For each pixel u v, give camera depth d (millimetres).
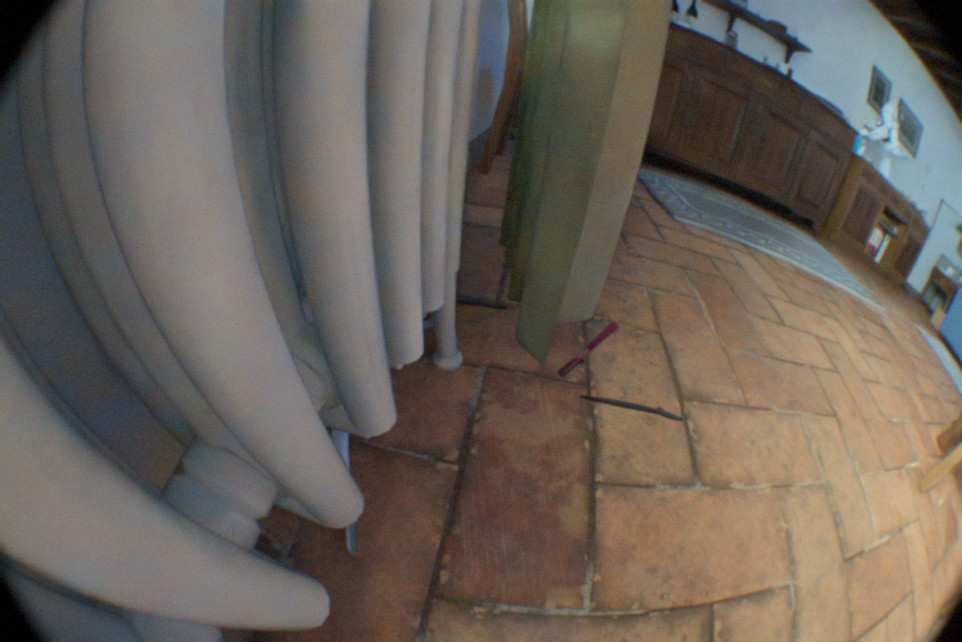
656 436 357
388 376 171
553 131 240
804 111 1095
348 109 79
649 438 354
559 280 298
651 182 1335
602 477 316
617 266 657
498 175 1061
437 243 237
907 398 422
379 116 123
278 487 124
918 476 236
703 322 545
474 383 397
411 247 175
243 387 66
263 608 61
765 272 799
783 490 289
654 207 1041
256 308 64
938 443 273
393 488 289
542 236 295
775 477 305
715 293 636
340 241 105
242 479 106
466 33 176
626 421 372
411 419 350
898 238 1298
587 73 189
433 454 322
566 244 276
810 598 168
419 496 286
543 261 305
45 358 59
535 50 298
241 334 61
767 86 1104
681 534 263
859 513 232
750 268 793
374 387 160
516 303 522
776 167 1407
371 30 96
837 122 1019
